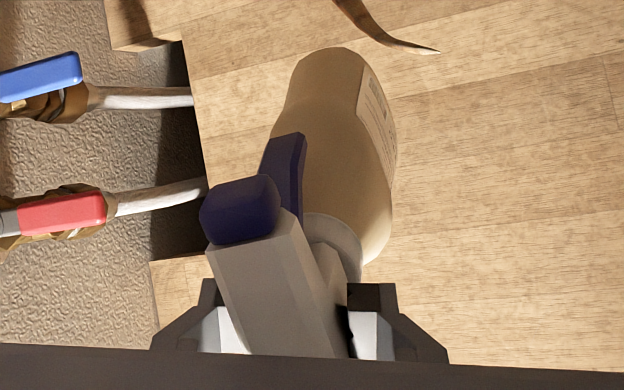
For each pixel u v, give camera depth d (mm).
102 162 618
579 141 483
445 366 219
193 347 248
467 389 211
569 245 486
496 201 507
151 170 670
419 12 531
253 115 592
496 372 215
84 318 565
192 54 618
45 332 531
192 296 617
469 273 515
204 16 613
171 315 627
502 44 505
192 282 617
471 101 515
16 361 239
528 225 498
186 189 624
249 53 594
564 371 213
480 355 512
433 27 527
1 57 550
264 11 588
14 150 542
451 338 521
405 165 536
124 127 651
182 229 691
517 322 501
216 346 269
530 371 214
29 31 579
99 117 627
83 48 628
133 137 659
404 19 536
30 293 527
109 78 648
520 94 500
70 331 550
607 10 476
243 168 596
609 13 476
